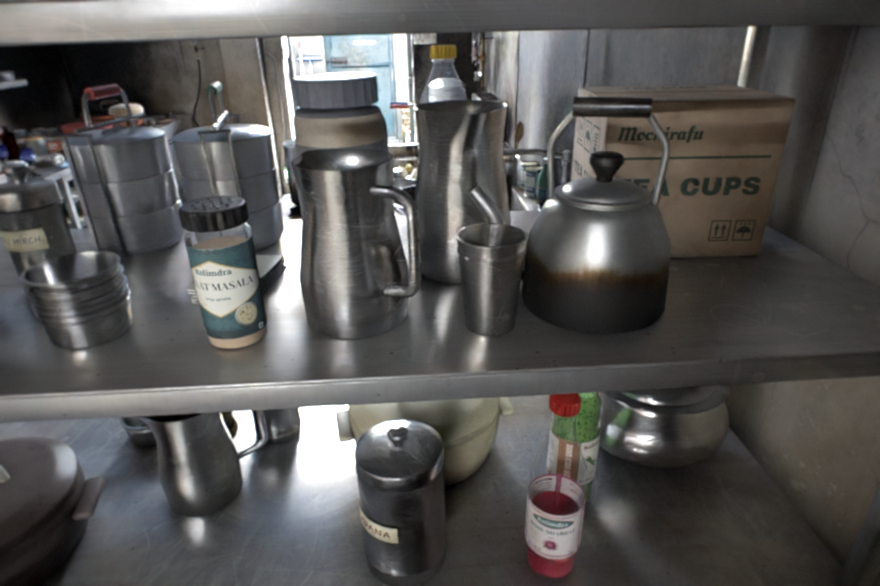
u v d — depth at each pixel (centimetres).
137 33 37.6
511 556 75.4
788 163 83.0
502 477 88.6
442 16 38.3
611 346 54.6
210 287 52.2
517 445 95.2
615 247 53.2
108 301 55.8
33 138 325.9
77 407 50.2
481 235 57.9
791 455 85.3
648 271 54.3
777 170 68.9
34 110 384.0
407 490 64.1
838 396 75.1
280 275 72.0
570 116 55.1
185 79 425.5
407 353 54.3
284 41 424.6
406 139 766.2
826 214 75.8
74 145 71.6
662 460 83.6
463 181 63.1
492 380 51.6
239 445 96.7
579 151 80.7
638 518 80.7
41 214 63.2
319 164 58.5
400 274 56.9
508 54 300.6
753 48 83.2
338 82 69.4
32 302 54.1
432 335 57.3
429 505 66.8
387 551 68.7
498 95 339.3
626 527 79.3
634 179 69.6
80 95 425.9
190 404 50.8
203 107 435.0
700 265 71.9
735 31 94.7
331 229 52.5
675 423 83.6
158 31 37.6
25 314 63.6
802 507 83.3
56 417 50.6
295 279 70.7
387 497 64.5
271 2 37.3
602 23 39.0
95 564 75.5
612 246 53.2
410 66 447.6
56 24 37.1
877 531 64.0
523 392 52.4
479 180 63.5
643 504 83.0
